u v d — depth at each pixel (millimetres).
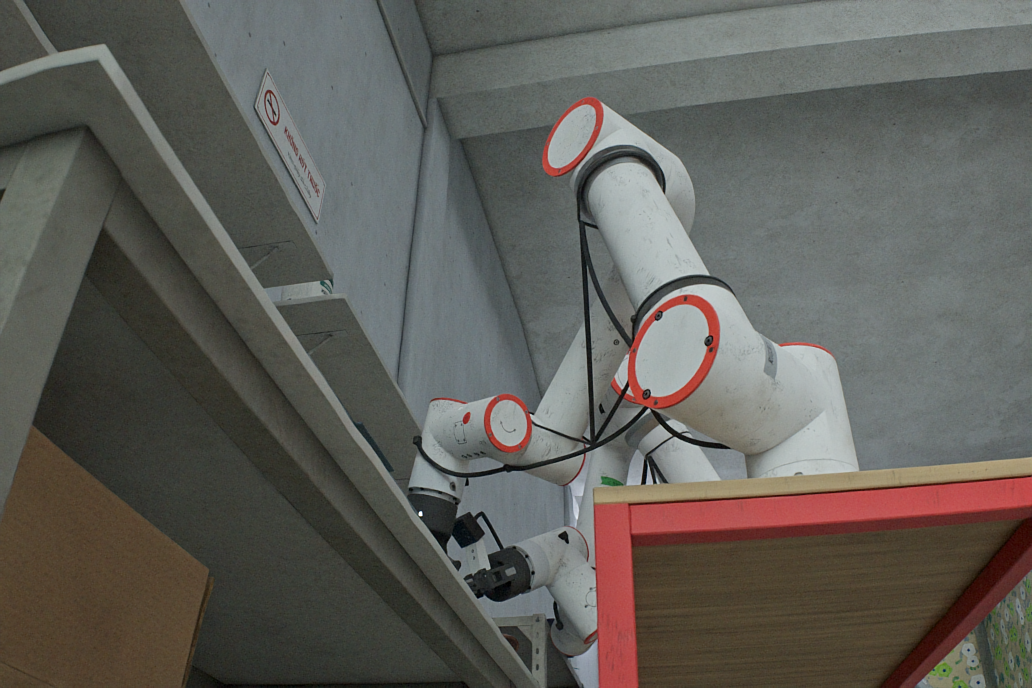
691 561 844
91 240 463
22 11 930
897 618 1002
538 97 3818
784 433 874
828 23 3607
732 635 1040
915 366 5749
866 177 4558
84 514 538
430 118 3752
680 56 3661
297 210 1683
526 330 5692
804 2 3715
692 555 831
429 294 3378
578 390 1246
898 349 5647
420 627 1039
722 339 809
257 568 1004
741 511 720
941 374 5790
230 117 1483
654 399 841
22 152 468
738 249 5049
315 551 956
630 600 688
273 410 668
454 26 3870
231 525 905
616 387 1543
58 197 437
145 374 674
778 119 4262
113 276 513
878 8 3605
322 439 751
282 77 2286
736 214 4816
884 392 5939
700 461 1498
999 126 4226
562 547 1422
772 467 877
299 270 1814
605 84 3754
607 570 705
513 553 1361
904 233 4901
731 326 828
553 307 5516
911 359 5705
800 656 1122
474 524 1344
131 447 772
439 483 1247
